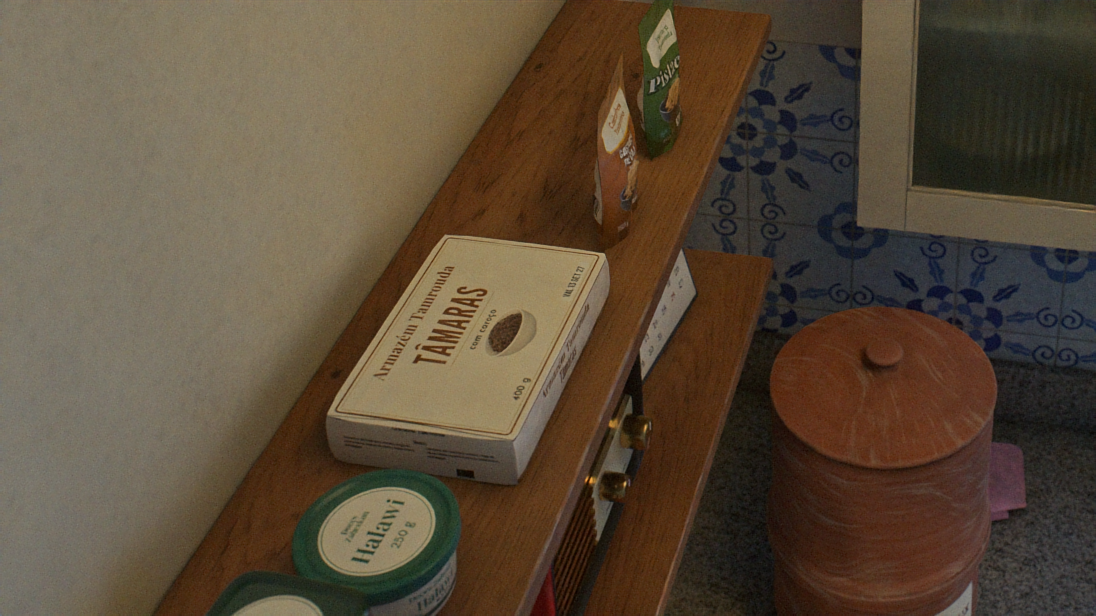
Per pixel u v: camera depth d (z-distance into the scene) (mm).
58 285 810
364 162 1165
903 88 1635
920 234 2137
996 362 2212
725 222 2179
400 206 1239
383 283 1199
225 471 1001
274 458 1036
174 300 922
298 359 1088
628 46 1527
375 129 1179
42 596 821
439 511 937
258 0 987
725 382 1566
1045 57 1599
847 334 1746
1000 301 2172
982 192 1702
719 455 2177
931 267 2162
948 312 2196
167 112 896
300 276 1079
